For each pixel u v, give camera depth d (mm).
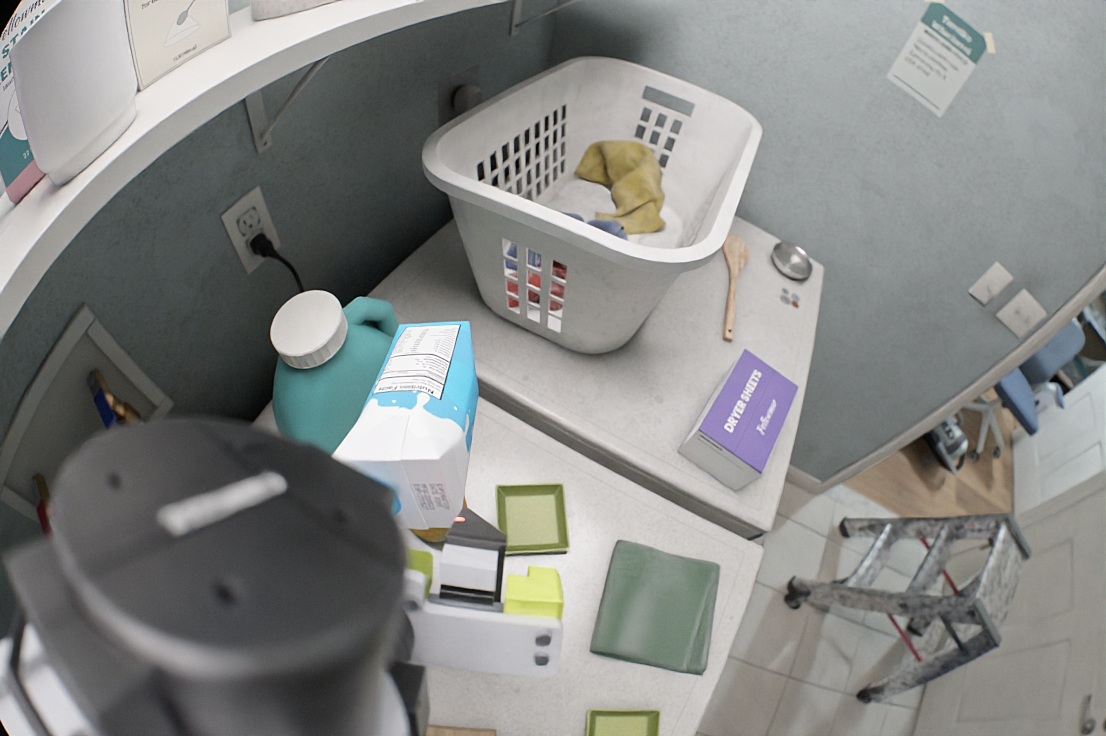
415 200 772
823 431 1453
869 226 866
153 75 119
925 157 679
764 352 758
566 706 410
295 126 414
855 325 1083
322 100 429
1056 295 673
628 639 445
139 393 327
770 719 1213
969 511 1904
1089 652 604
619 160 838
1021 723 705
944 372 1026
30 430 140
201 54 147
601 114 810
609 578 491
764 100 771
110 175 86
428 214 839
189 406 432
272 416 497
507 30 685
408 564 52
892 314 997
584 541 524
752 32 665
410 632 126
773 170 886
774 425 580
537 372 635
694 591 506
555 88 661
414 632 130
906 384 1129
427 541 477
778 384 621
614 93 777
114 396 260
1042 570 1055
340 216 600
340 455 183
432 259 703
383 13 194
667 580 501
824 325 1136
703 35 712
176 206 297
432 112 662
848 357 1172
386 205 698
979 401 2218
